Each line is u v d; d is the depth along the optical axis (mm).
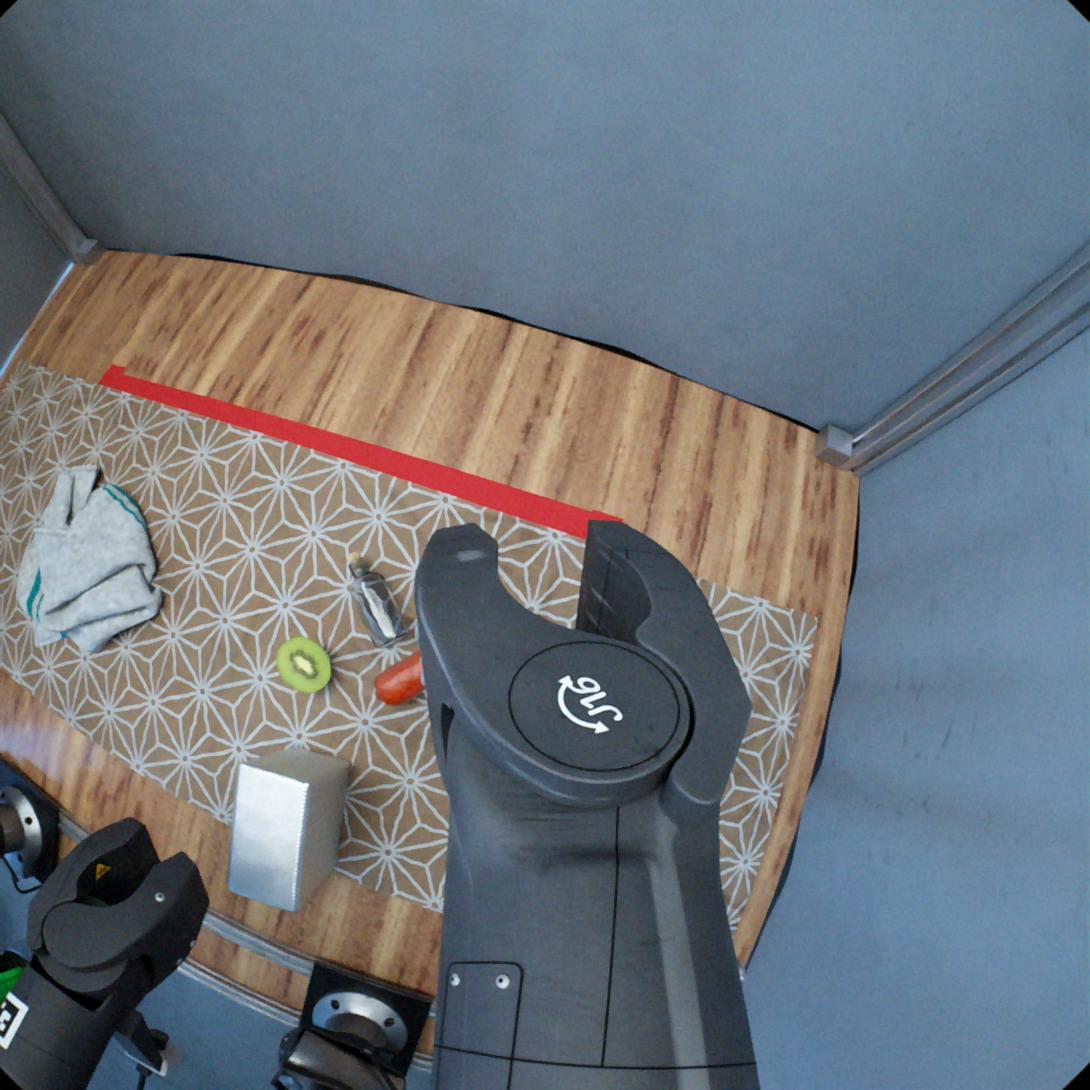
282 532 541
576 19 253
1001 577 342
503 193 450
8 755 418
